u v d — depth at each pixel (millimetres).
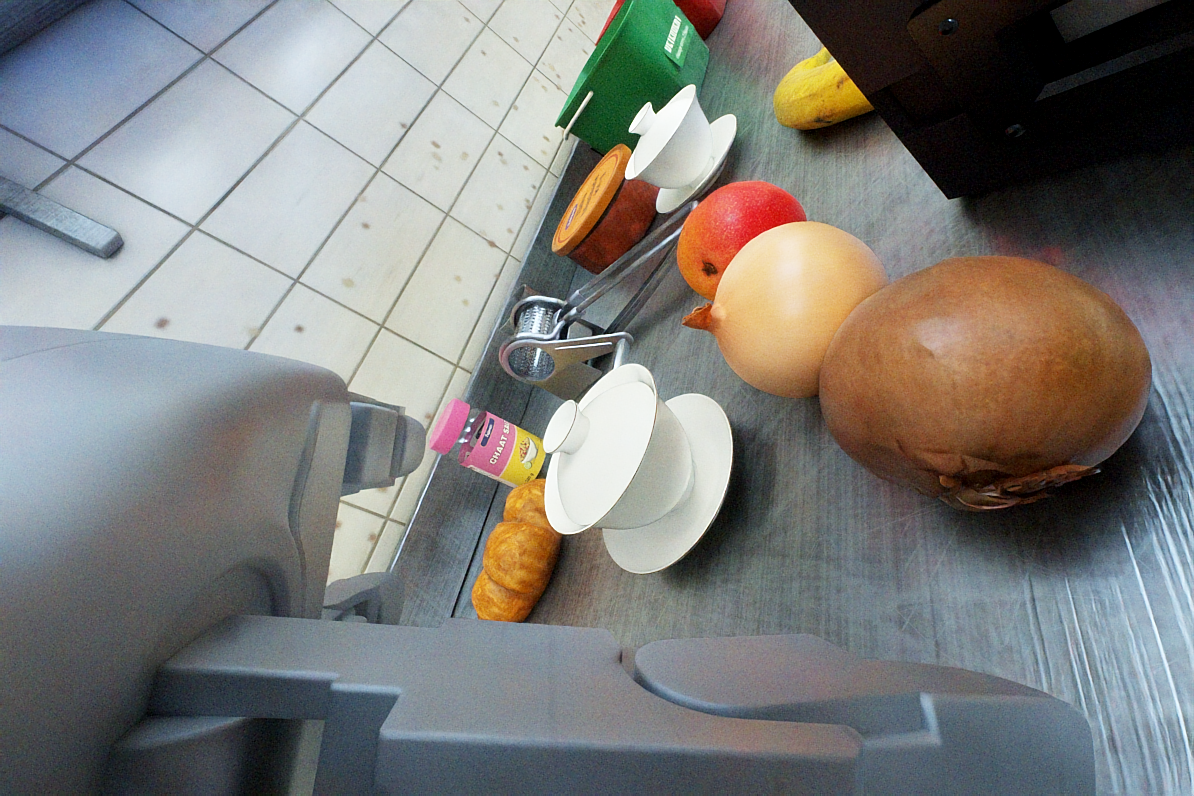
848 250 185
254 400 54
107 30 490
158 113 494
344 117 609
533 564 338
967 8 145
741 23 621
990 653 137
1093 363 106
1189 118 147
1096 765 113
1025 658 131
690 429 290
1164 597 117
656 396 228
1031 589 136
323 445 71
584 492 235
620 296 520
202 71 530
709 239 261
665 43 590
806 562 196
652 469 224
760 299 192
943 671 54
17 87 437
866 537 181
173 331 448
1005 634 136
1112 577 125
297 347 503
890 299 132
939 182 211
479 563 499
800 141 357
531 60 844
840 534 190
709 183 453
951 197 216
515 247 704
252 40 571
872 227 254
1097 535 131
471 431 478
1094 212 169
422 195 641
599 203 508
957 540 156
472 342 621
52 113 446
